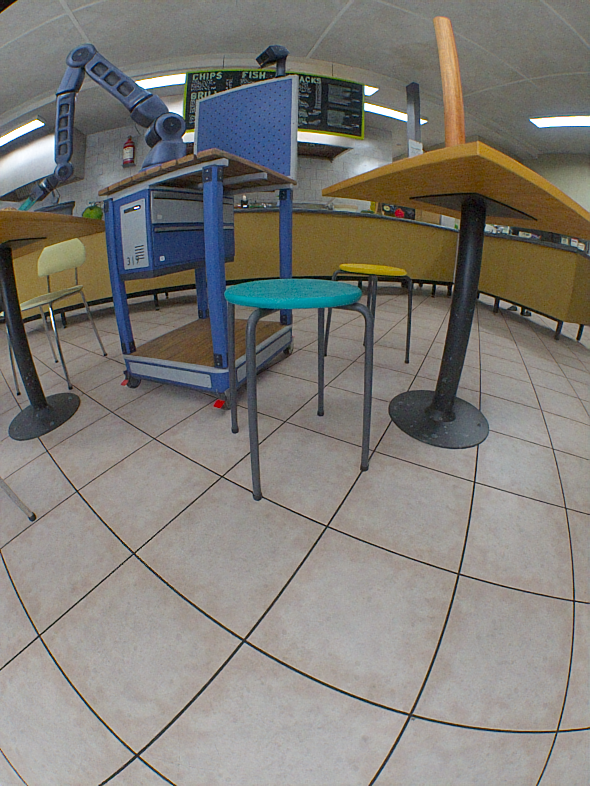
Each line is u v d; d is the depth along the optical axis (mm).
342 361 1439
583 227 458
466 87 2047
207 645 383
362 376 1297
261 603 466
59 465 733
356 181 636
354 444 888
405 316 2329
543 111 1822
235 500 689
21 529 502
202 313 1520
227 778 172
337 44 1645
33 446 794
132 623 391
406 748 218
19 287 1885
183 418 991
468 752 182
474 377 1326
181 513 641
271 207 2416
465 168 366
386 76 2252
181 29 1089
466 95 2251
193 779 158
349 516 653
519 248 2193
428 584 490
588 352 1960
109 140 2955
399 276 1240
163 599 449
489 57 1227
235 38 1450
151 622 402
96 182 3278
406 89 2452
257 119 973
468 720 238
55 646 295
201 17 970
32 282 1927
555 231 654
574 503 610
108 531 565
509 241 2282
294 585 502
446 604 446
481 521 613
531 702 224
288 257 1246
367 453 758
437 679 320
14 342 772
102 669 294
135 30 862
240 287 642
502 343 1866
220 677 334
